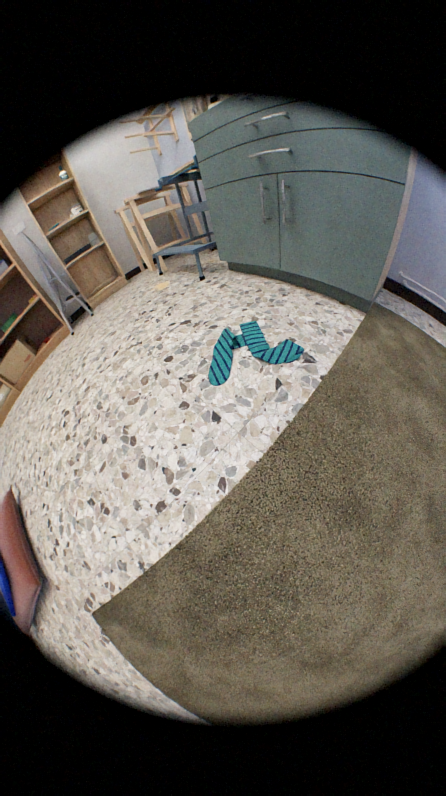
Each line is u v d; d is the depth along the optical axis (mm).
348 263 404
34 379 819
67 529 307
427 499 227
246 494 317
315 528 266
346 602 175
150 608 204
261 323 561
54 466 417
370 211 214
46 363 870
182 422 424
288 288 673
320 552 241
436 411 309
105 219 728
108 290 1133
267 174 273
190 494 340
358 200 208
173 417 434
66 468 407
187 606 212
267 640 158
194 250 693
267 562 249
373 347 441
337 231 336
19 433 563
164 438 410
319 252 443
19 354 692
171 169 585
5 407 707
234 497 315
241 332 551
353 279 438
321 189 240
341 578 203
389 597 150
